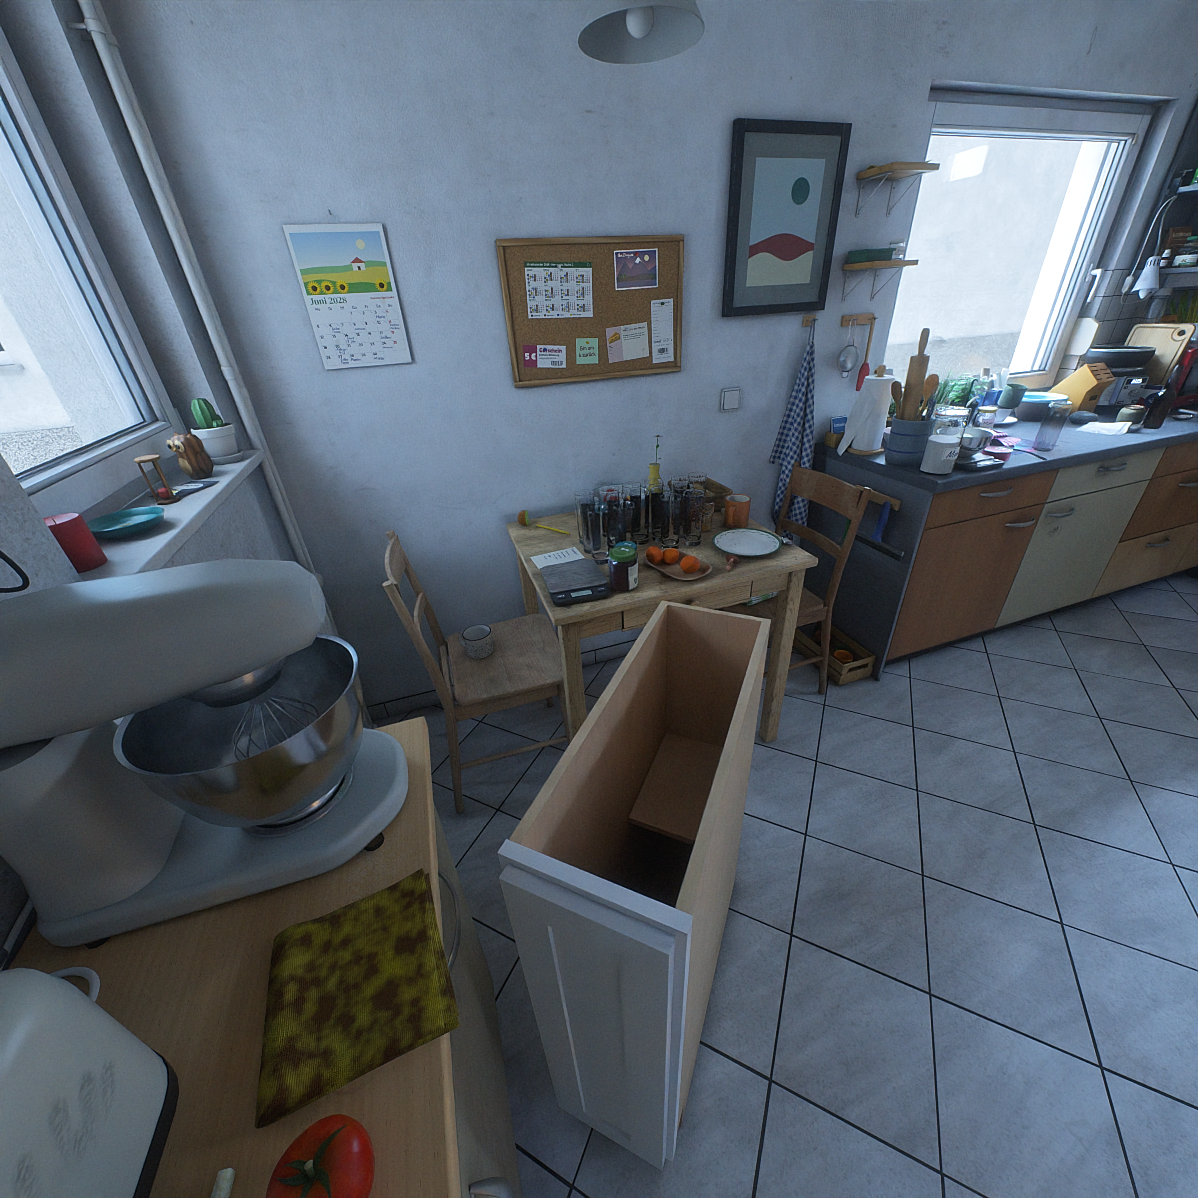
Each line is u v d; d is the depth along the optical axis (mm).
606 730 823
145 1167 349
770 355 1901
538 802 648
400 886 531
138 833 516
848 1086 1042
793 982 1204
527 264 1499
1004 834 1496
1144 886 1350
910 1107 1011
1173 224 2221
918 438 1765
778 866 1448
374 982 457
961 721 1888
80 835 471
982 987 1176
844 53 1530
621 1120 848
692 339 1776
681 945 521
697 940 654
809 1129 992
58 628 402
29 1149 280
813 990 1188
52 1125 294
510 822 1617
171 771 530
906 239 1921
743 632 1007
